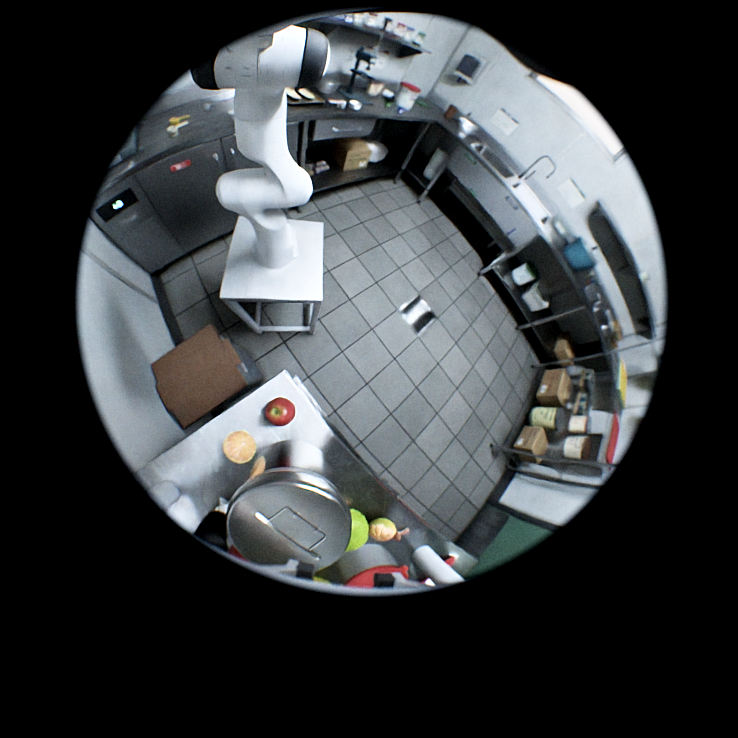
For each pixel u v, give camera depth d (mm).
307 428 439
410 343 1620
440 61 1377
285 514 197
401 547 368
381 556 343
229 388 638
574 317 1970
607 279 1467
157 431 442
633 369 1098
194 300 1175
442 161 1935
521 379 1918
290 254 727
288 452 330
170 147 552
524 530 798
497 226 2278
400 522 403
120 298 581
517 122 1411
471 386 1670
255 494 197
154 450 370
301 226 836
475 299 2059
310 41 148
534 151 1475
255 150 323
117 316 518
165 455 287
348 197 1965
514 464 1471
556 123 1138
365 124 1210
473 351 1810
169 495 224
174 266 1183
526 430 1439
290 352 1300
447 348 1722
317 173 1632
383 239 1910
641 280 1051
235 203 413
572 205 1466
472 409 1594
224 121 698
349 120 1105
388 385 1439
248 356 1121
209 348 657
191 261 1245
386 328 1595
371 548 350
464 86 1515
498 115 1499
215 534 224
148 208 685
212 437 354
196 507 263
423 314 1767
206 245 1325
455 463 1367
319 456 371
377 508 407
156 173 590
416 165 2226
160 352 758
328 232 1731
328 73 1095
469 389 1652
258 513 183
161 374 550
